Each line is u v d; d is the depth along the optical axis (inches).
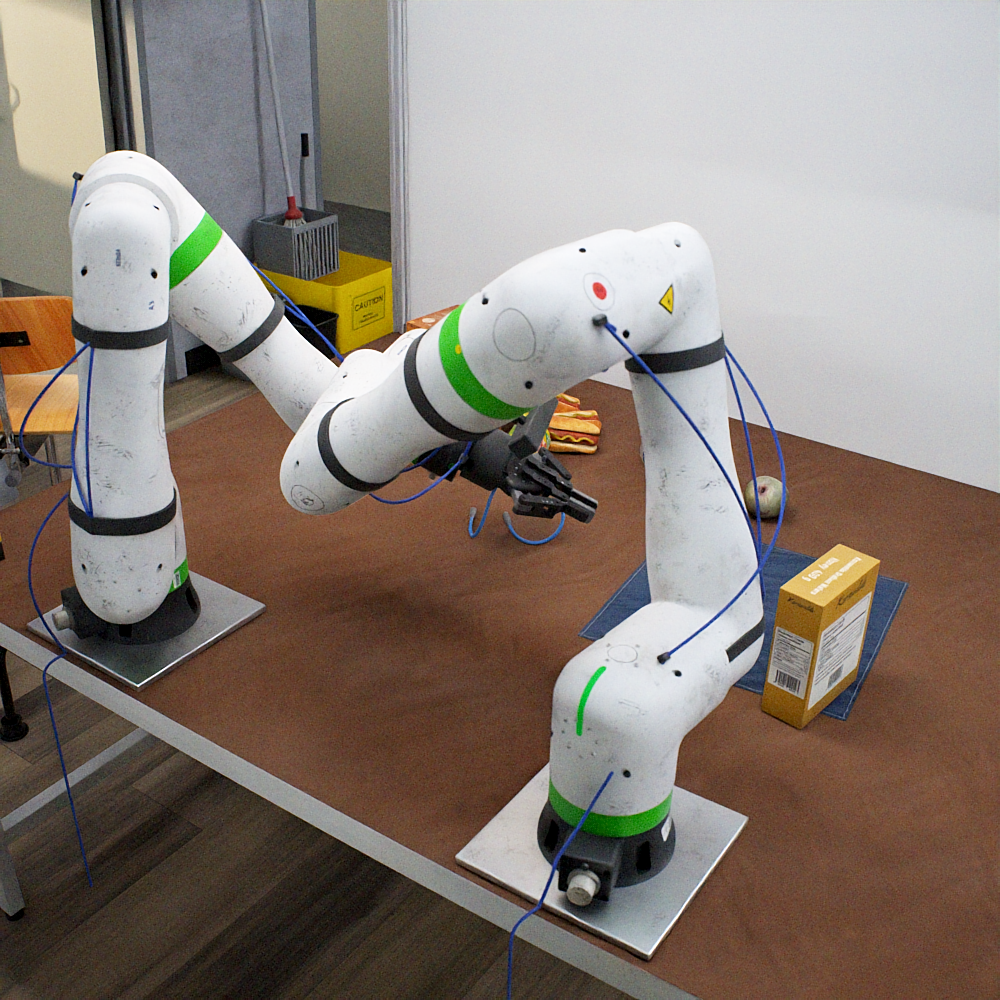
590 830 48.56
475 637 66.16
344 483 52.44
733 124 83.68
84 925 86.44
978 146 74.62
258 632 66.05
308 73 182.96
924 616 68.81
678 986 45.35
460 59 94.39
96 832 95.16
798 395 89.18
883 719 60.28
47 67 163.37
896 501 81.48
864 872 50.79
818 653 57.47
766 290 87.33
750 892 49.77
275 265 179.54
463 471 58.34
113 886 90.06
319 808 54.51
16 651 67.21
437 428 46.66
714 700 49.45
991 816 53.87
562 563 73.32
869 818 53.81
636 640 48.10
